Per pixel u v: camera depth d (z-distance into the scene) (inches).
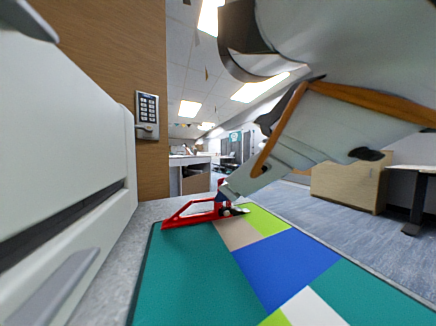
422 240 31.90
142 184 15.72
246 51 2.93
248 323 2.63
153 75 15.53
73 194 2.68
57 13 10.80
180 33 51.67
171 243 4.96
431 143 40.96
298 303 2.99
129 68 14.05
